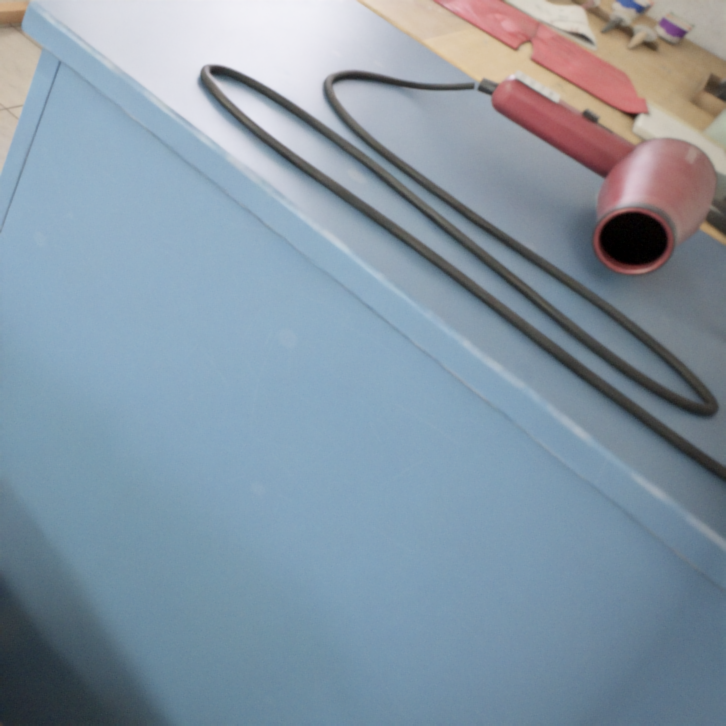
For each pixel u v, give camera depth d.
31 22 0.509
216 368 0.525
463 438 0.438
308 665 0.562
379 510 0.485
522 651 0.458
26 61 2.219
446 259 0.468
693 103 1.201
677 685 0.411
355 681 0.540
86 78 0.498
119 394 0.588
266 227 0.469
